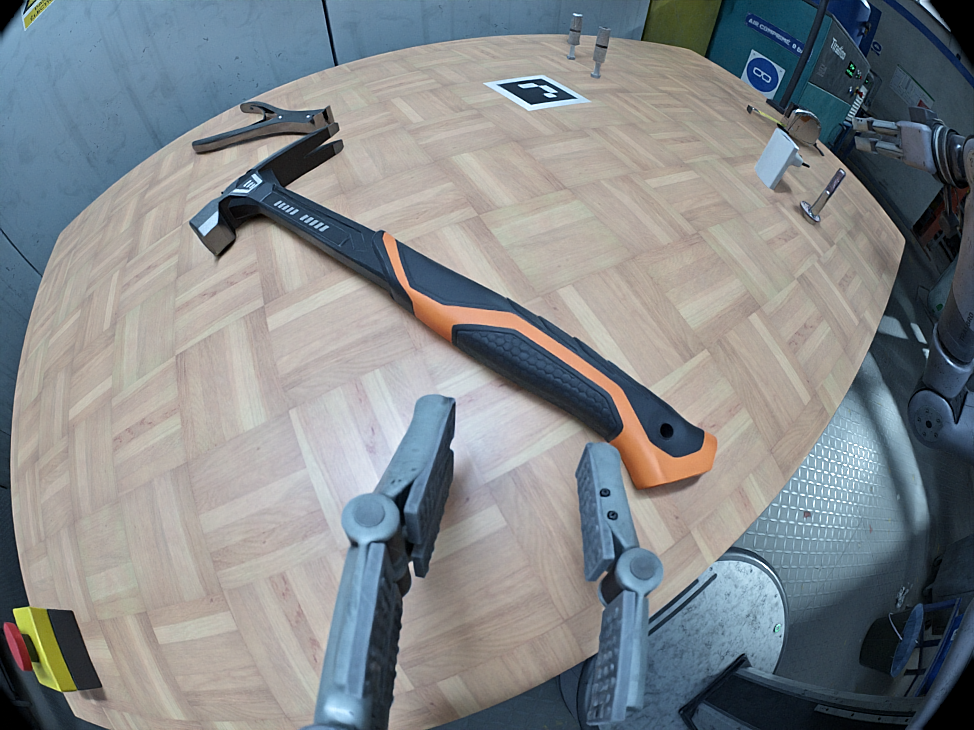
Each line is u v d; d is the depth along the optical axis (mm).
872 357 1017
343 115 317
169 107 355
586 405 159
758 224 257
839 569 652
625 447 154
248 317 204
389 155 275
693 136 321
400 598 96
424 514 91
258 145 301
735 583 497
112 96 252
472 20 503
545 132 295
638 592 78
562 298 210
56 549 114
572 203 249
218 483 159
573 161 274
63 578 105
